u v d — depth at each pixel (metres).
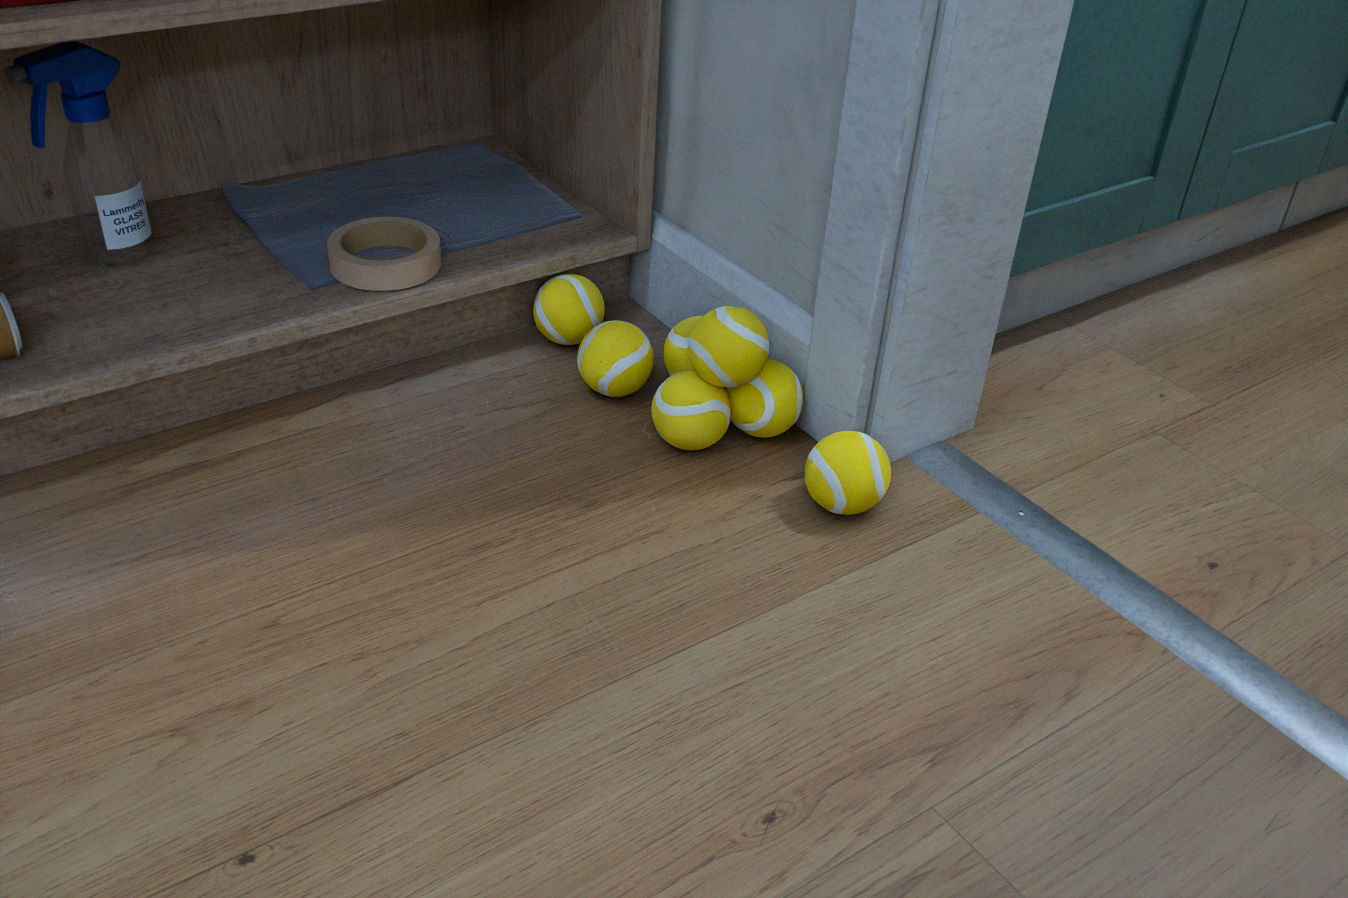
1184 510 1.008
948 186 0.900
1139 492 1.026
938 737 0.796
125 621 0.844
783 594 0.900
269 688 0.801
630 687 0.818
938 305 0.967
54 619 0.843
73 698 0.786
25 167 1.107
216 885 0.682
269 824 0.716
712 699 0.813
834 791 0.756
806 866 0.711
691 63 1.074
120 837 0.704
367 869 0.695
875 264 0.930
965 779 0.769
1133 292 1.322
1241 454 1.079
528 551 0.925
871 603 0.897
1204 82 1.132
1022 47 0.869
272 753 0.758
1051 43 0.885
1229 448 1.086
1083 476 1.040
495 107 1.341
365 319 1.047
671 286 1.184
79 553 0.899
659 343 1.184
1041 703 0.825
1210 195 1.242
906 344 0.969
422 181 1.252
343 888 0.684
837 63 0.923
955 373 1.030
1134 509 1.006
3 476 0.967
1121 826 0.745
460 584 0.892
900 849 0.724
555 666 0.830
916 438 1.046
